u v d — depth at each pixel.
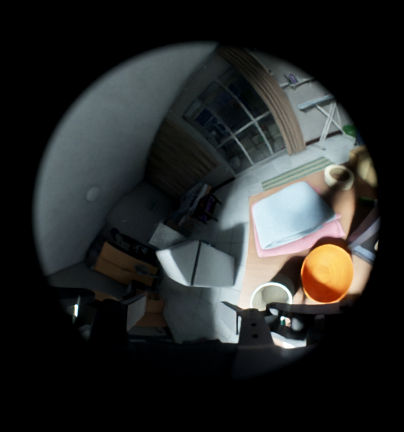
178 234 1.761
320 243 0.101
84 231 0.833
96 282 0.721
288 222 0.159
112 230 1.774
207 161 1.872
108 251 1.415
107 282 1.005
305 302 0.063
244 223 1.201
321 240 0.101
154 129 1.253
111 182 1.224
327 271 0.060
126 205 2.190
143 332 0.433
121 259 1.612
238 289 0.710
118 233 1.841
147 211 2.667
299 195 0.161
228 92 0.628
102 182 0.942
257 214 0.255
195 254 0.614
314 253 0.096
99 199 1.072
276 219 0.186
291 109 0.398
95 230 1.278
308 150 0.722
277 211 0.194
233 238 1.197
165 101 0.714
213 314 0.649
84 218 0.767
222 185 2.438
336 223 0.078
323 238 0.098
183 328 0.651
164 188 3.062
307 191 0.146
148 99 0.473
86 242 0.952
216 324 0.535
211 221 1.853
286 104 0.375
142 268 1.766
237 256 0.984
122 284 1.370
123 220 2.046
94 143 0.363
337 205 0.086
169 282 1.606
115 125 0.454
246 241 1.016
